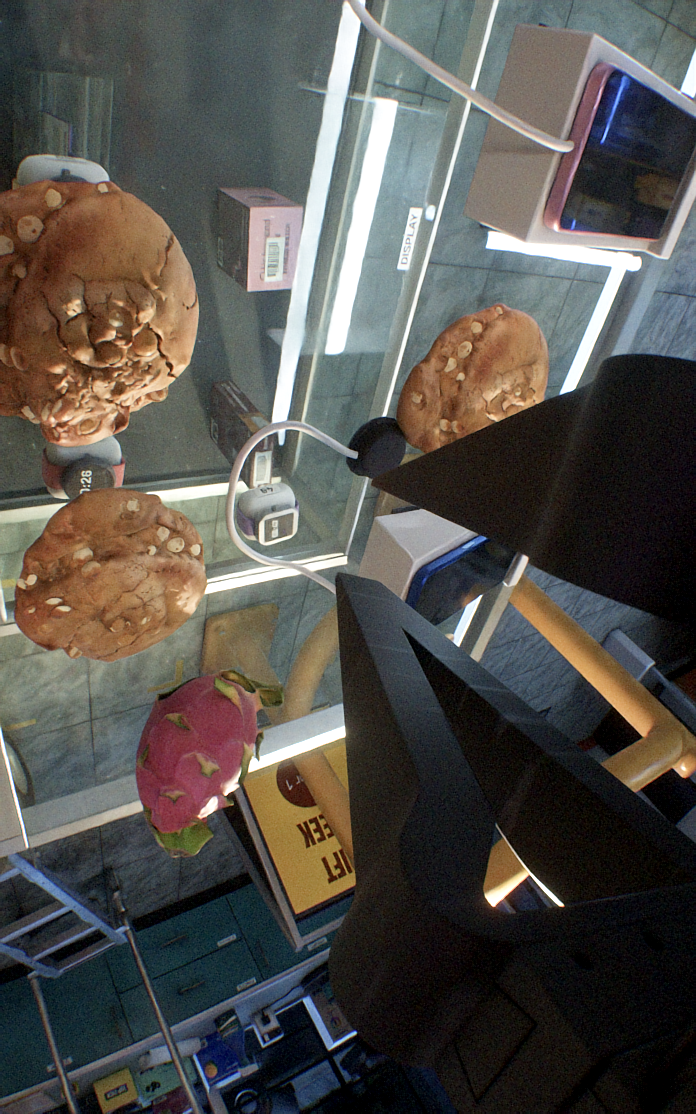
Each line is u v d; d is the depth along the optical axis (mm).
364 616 110
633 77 258
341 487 1791
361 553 835
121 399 258
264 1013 2918
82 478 511
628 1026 51
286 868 1854
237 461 339
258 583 1860
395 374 675
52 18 497
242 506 655
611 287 447
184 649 1871
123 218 220
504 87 279
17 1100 2105
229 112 626
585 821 88
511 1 1165
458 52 1187
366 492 1858
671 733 1283
